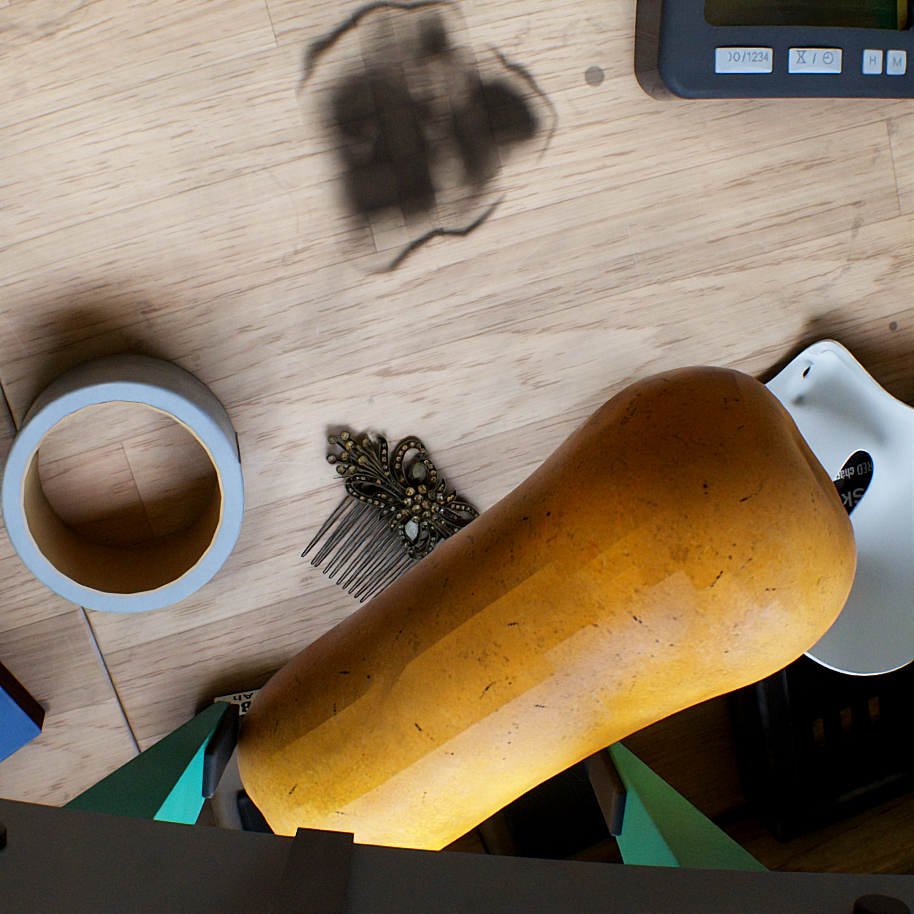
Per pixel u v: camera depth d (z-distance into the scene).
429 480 0.525
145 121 0.464
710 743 0.602
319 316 0.501
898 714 0.595
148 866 0.115
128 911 0.105
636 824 0.208
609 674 0.208
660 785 0.217
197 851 0.120
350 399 0.513
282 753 0.231
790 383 0.542
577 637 0.207
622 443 0.205
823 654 0.485
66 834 0.119
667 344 0.535
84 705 0.529
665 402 0.206
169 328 0.489
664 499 0.197
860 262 0.542
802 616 0.200
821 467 0.222
